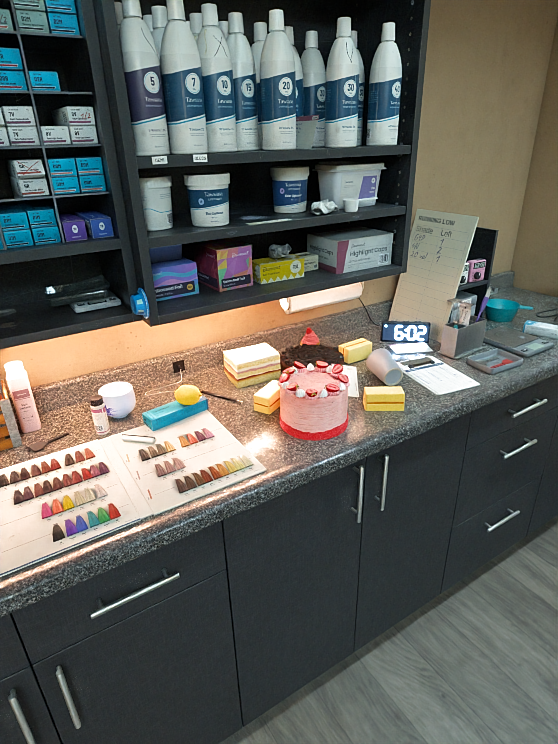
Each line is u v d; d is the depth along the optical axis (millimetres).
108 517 927
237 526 1049
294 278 1350
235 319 1557
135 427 1235
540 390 1571
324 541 1238
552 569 1934
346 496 1220
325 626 1388
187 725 1209
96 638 951
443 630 1709
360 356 1557
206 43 982
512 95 1858
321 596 1322
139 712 1097
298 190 1270
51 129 932
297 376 1221
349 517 1259
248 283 1288
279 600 1226
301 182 1265
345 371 1422
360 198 1357
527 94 1899
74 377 1341
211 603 1094
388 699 1505
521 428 1596
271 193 1454
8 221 949
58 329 1037
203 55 989
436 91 1658
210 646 1146
